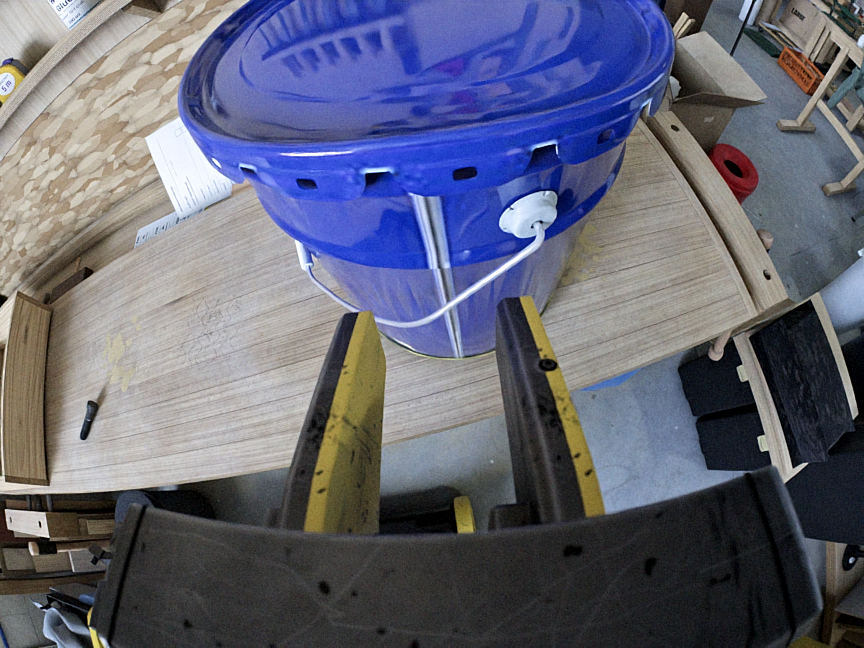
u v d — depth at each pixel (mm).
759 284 441
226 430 468
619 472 1179
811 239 1333
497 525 53
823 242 1316
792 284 1281
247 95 155
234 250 564
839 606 598
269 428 463
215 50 186
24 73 240
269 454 452
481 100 130
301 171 129
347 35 161
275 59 163
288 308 515
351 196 138
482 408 442
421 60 143
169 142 588
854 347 839
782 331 676
